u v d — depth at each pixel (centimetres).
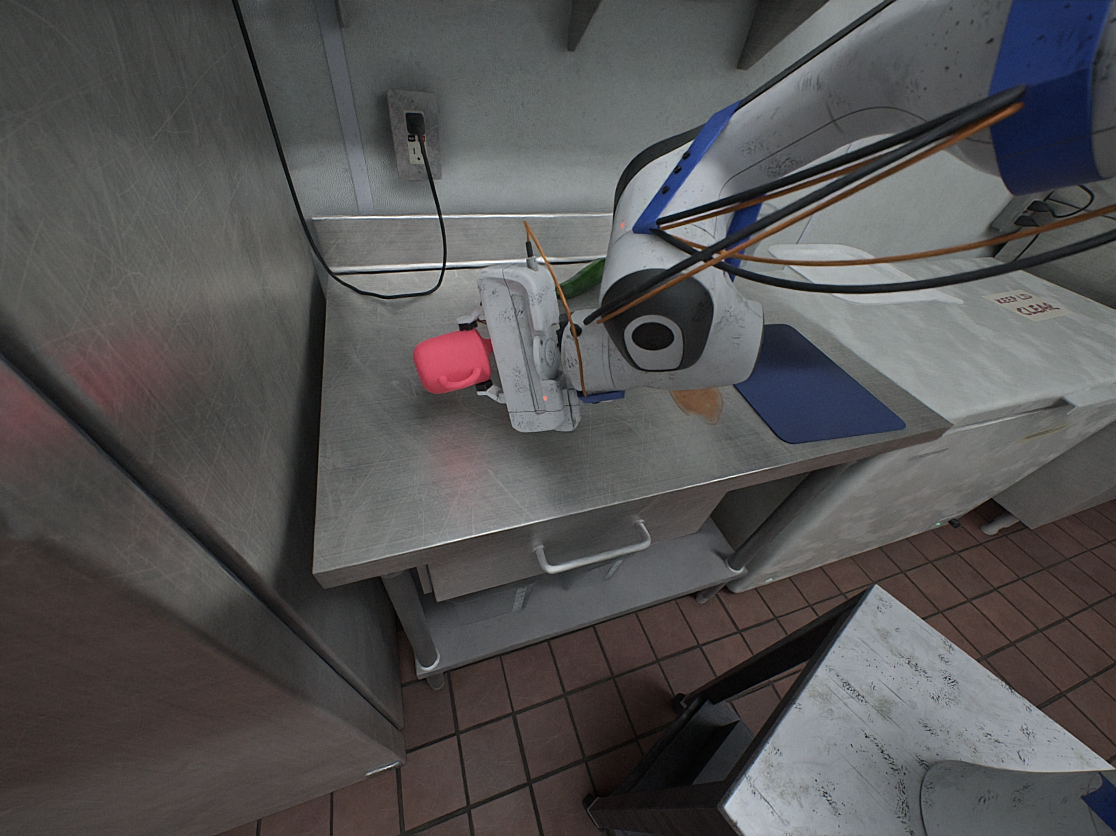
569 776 102.1
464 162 80.9
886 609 55.0
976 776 39.3
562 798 99.1
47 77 20.5
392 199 81.7
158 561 22.5
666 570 114.9
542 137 81.9
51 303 18.4
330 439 54.0
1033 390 84.2
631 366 39.0
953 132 16.1
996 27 16.0
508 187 86.6
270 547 37.5
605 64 76.5
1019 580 153.8
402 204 82.8
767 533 101.8
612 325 32.3
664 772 87.0
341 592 59.7
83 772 34.9
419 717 107.6
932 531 166.3
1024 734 46.1
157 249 27.6
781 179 21.4
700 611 134.2
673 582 112.7
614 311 31.2
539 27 70.0
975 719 46.7
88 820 45.7
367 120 71.8
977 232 143.4
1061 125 15.6
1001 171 18.0
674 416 63.6
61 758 31.5
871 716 45.9
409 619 69.6
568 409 49.1
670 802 52.2
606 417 62.0
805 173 20.5
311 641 46.0
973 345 95.4
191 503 26.5
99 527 18.9
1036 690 126.9
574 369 41.5
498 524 47.5
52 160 19.9
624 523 59.2
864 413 68.1
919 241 137.6
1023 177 17.9
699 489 55.8
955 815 38.1
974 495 137.9
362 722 58.9
